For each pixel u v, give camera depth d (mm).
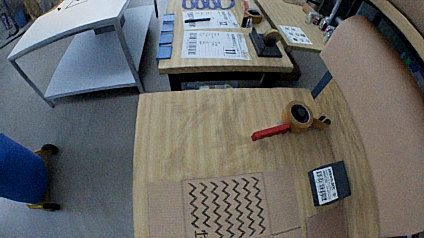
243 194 458
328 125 527
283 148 535
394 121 157
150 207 427
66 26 865
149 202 434
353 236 357
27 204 916
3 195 572
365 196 352
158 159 500
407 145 131
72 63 1601
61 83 1458
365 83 212
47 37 820
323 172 422
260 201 449
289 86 1580
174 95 610
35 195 909
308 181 483
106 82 1468
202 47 739
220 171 494
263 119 582
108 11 916
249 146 534
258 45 725
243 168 500
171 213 424
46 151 1197
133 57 1631
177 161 501
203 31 802
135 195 445
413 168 114
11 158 692
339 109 494
